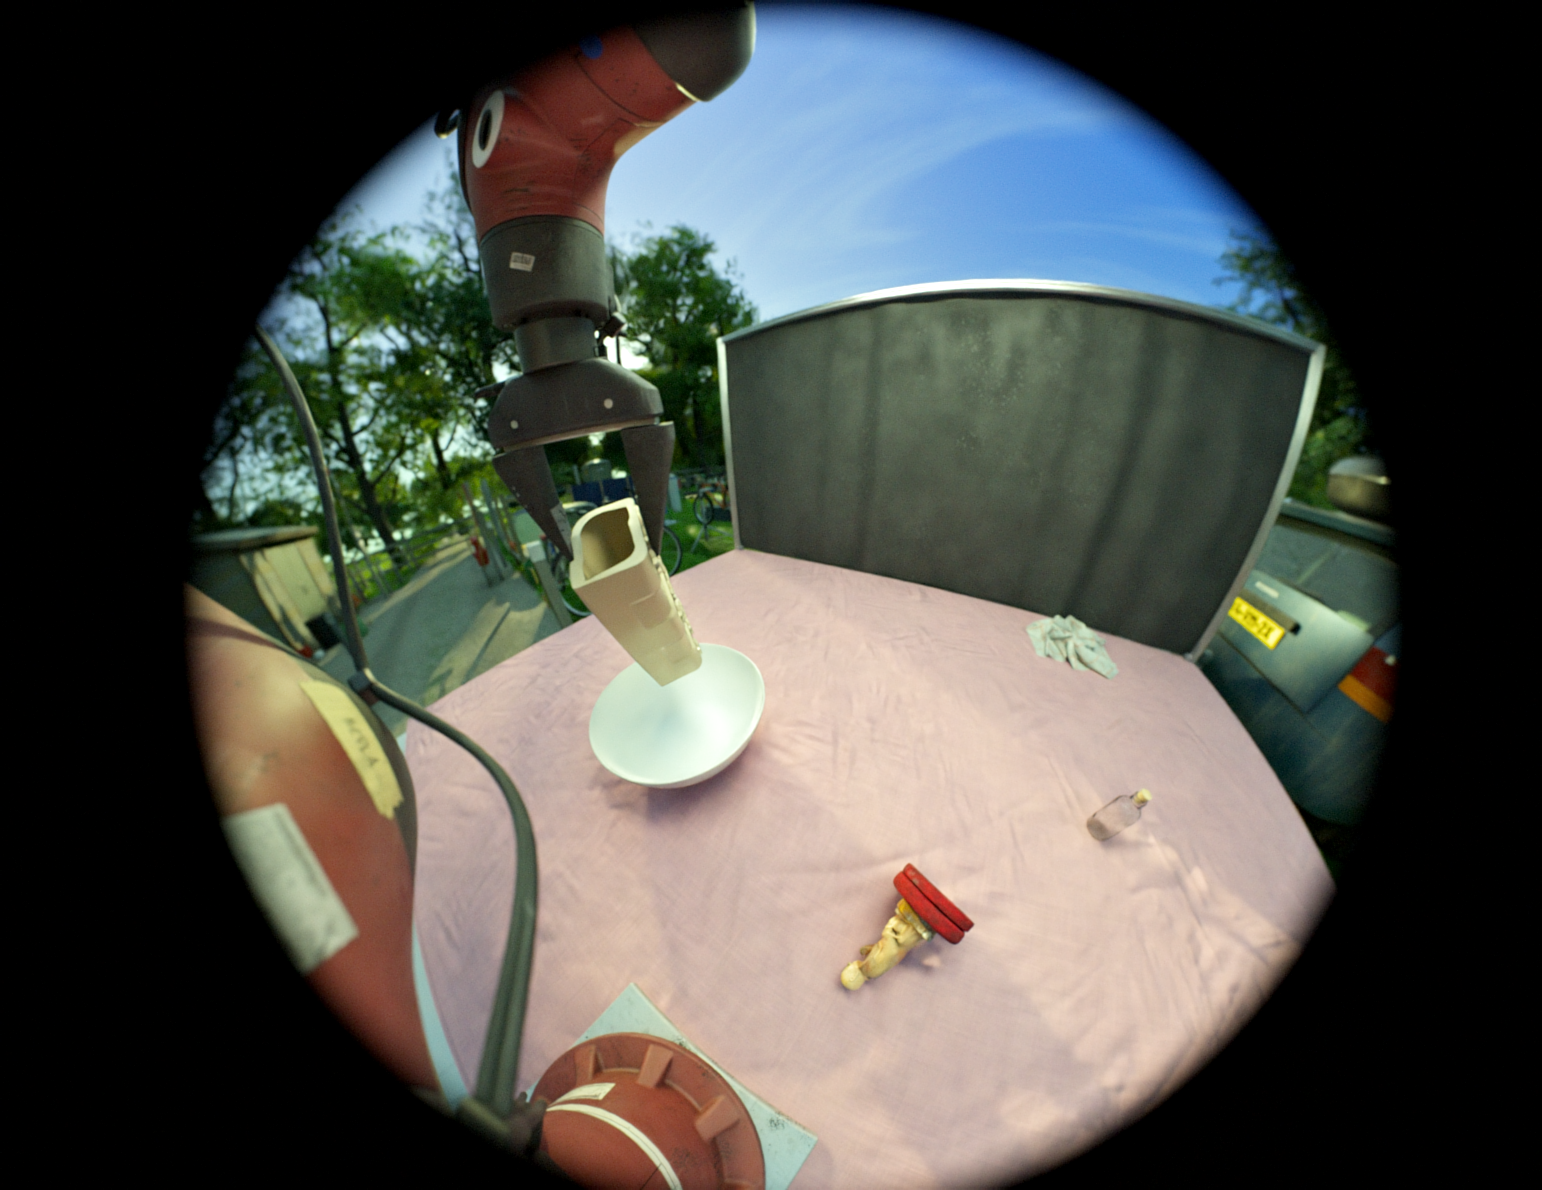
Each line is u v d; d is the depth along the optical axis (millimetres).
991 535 717
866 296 550
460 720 396
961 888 221
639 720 413
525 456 157
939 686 500
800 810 322
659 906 217
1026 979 126
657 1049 94
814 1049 110
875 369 671
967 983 139
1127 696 406
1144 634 532
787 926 208
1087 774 298
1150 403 338
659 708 447
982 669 531
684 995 145
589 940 172
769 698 495
